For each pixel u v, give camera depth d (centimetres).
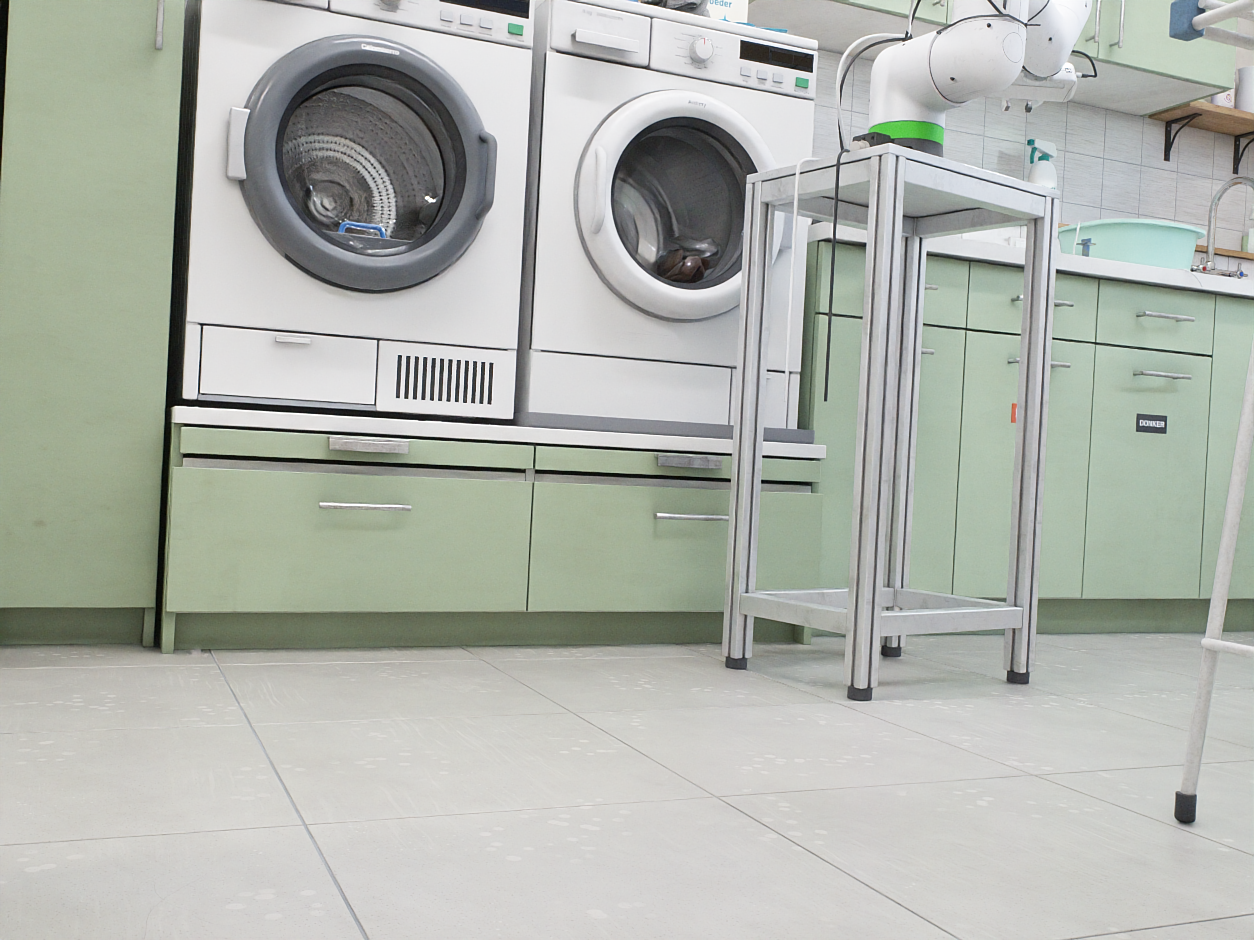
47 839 113.0
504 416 238.5
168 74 214.3
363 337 229.1
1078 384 296.0
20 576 207.3
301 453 217.6
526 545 234.4
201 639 217.6
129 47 211.7
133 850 111.2
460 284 234.2
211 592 212.2
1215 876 119.8
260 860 110.3
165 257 214.9
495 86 235.8
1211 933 104.4
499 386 237.9
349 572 221.4
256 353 220.1
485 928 97.3
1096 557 299.7
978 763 161.8
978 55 206.2
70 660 201.0
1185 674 247.8
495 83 235.8
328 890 103.8
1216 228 396.0
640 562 243.8
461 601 229.7
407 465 253.2
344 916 98.2
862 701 201.0
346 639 227.6
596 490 239.7
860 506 202.3
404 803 130.2
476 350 235.9
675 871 113.1
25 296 206.5
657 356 250.7
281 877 106.3
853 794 143.1
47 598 209.0
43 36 206.5
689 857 117.3
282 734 157.9
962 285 281.8
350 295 226.1
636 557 243.5
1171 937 103.0
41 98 206.6
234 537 213.5
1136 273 298.9
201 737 154.2
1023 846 126.3
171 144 214.8
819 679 219.8
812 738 171.6
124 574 213.7
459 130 229.1
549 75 240.0
